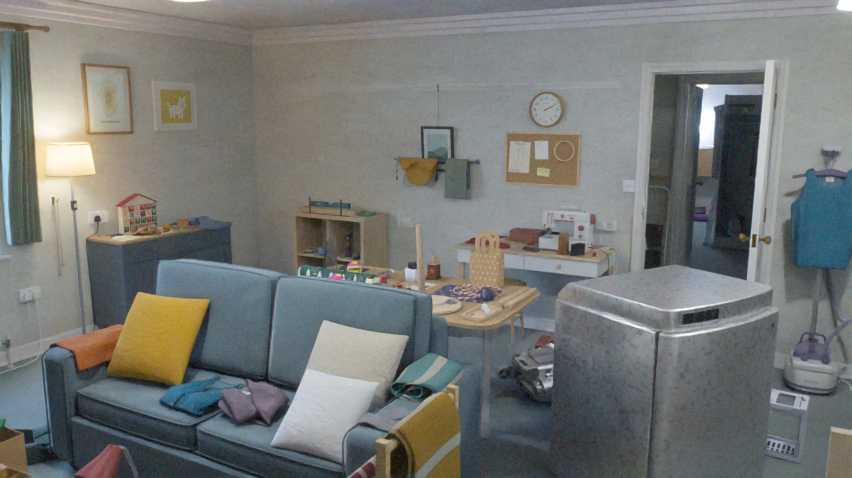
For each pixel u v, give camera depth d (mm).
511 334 5037
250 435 2705
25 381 4325
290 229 6538
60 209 4876
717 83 6281
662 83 6464
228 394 2834
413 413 1845
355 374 2742
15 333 4662
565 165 5160
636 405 2723
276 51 6303
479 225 5583
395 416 2485
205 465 2750
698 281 3036
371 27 5726
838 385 4351
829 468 1946
